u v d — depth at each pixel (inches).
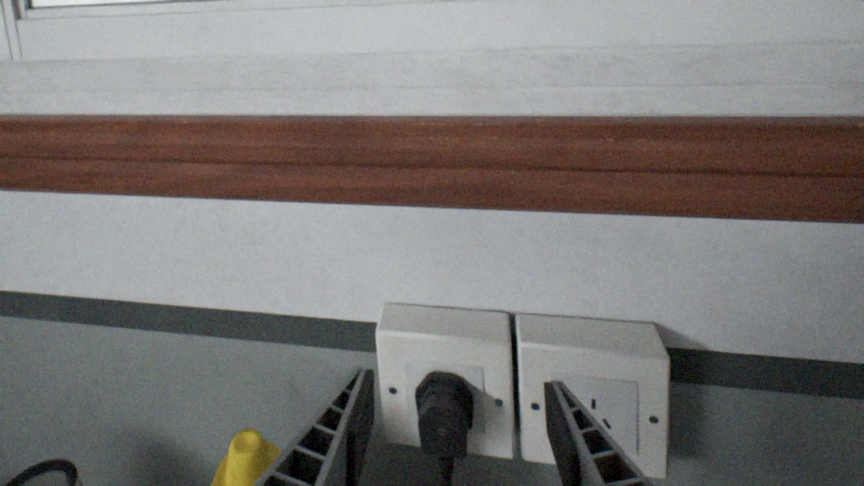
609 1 12.77
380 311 14.29
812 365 12.56
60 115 15.66
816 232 12.06
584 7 12.91
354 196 13.40
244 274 15.38
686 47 12.20
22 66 15.84
